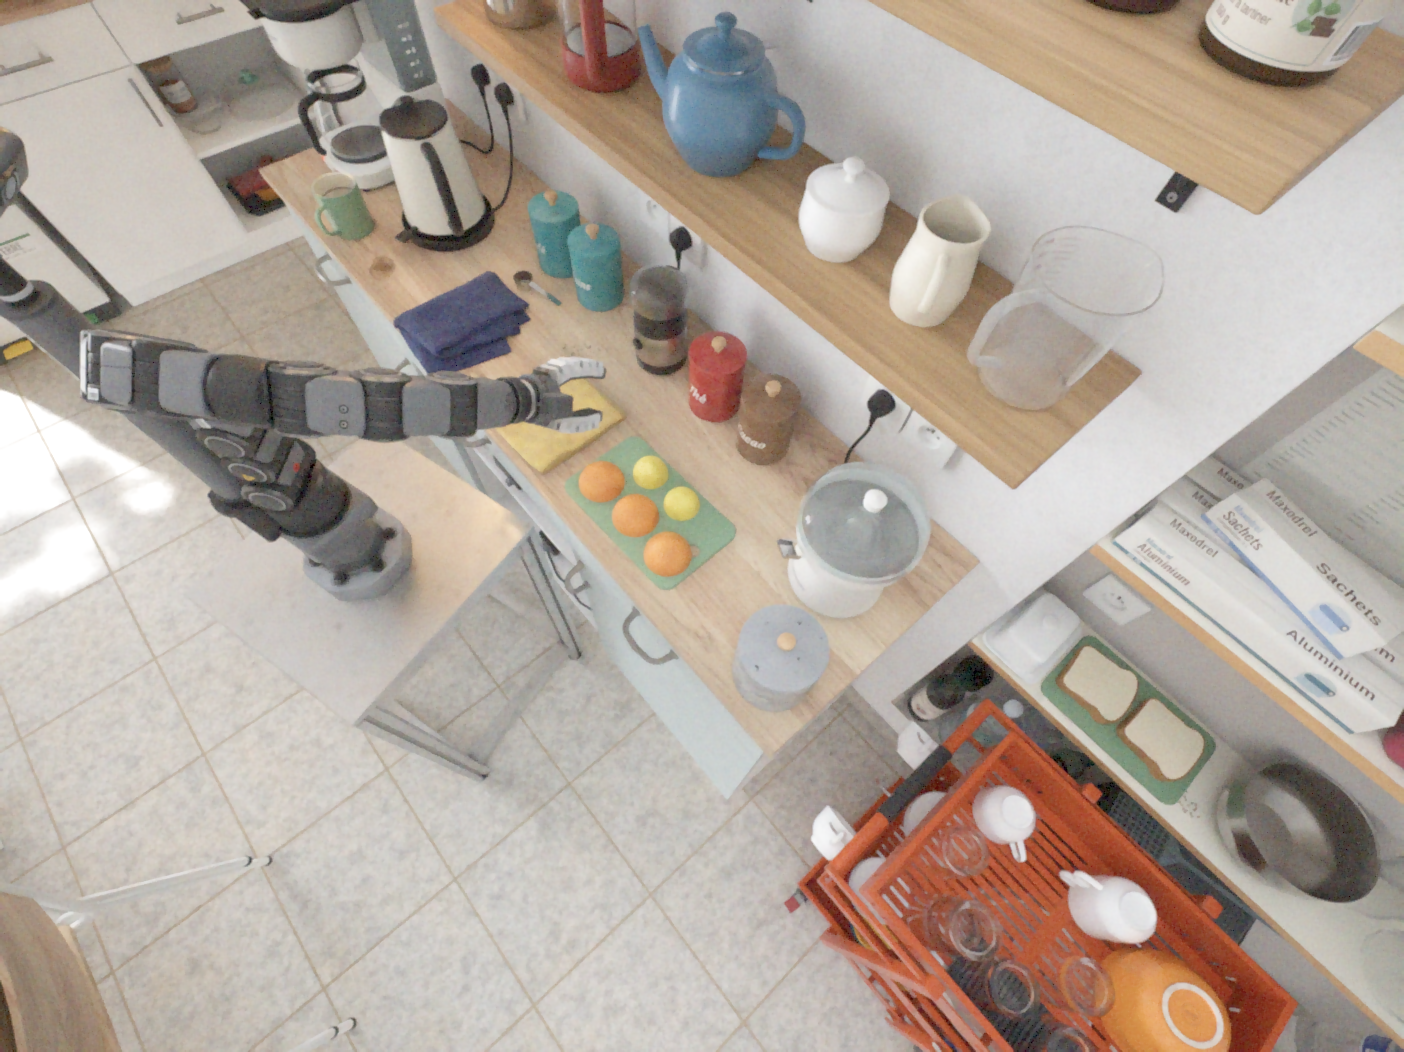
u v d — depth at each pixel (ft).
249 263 8.281
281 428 1.676
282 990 4.790
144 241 7.334
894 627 3.193
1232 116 1.175
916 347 2.166
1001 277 2.344
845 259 2.319
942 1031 3.646
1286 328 1.796
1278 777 3.402
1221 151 1.148
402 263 4.237
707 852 5.336
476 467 5.823
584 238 3.782
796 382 3.739
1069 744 4.782
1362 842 3.154
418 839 5.293
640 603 3.197
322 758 5.551
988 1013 3.048
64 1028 2.811
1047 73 1.283
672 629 3.141
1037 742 4.510
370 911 5.045
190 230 7.552
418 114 3.781
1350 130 1.177
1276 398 1.914
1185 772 3.425
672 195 2.483
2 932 2.805
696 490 3.486
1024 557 3.128
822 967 4.997
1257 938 4.410
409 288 4.134
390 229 4.384
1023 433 2.014
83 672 5.805
